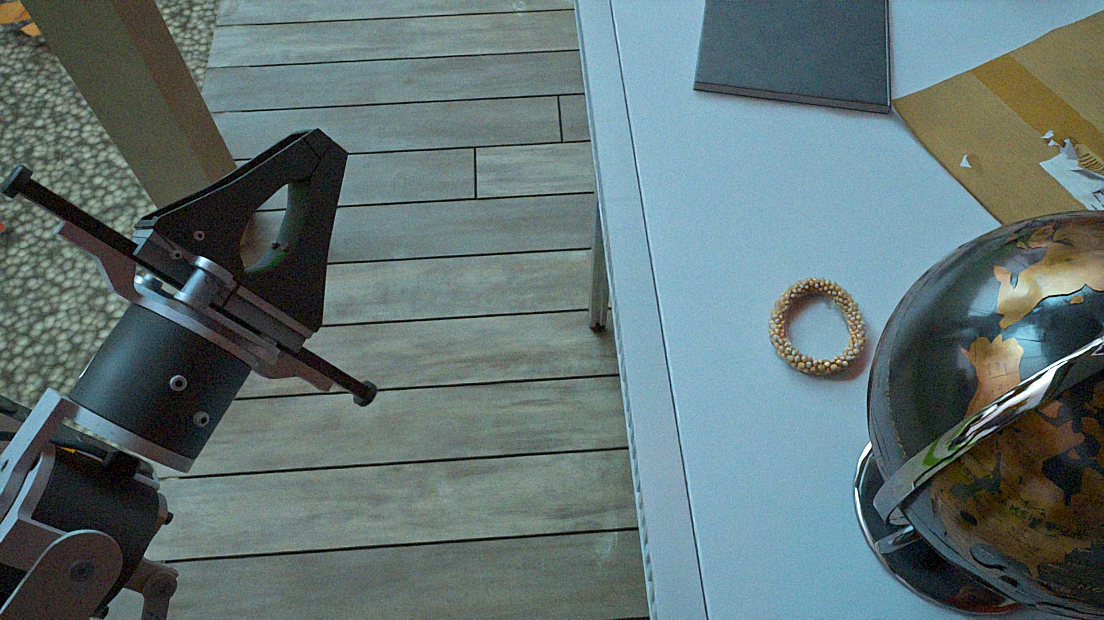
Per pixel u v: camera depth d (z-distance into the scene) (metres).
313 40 1.974
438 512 1.393
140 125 1.380
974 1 0.810
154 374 0.333
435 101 1.876
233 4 2.039
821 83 0.739
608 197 0.691
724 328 0.624
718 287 0.642
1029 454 0.348
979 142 0.712
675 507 0.557
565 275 1.634
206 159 1.496
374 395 0.419
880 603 0.523
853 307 0.618
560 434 1.464
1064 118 0.726
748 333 0.622
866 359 0.610
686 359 0.610
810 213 0.679
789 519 0.550
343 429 1.469
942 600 0.516
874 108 0.732
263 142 1.811
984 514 0.369
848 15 0.785
